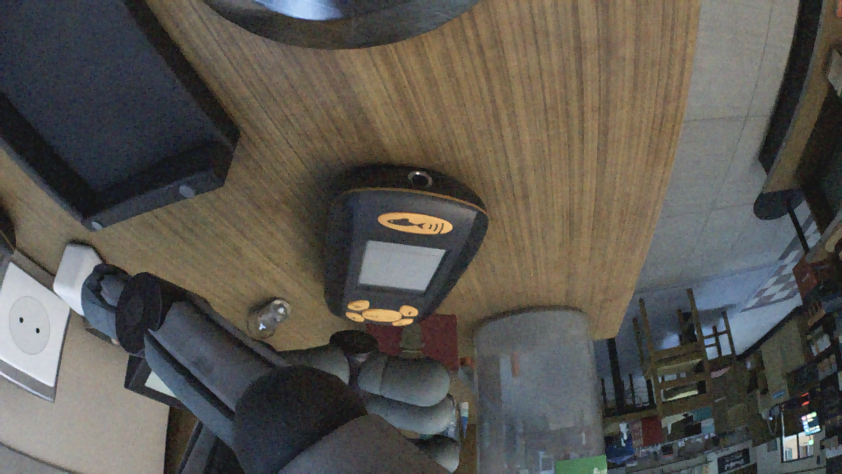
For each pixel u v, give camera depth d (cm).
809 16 68.9
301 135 15.1
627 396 598.0
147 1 9.2
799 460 507.5
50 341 23.8
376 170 15.9
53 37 7.9
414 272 19.0
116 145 13.0
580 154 16.0
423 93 13.6
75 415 30.0
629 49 11.6
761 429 376.0
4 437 18.2
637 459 847.0
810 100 86.3
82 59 9.2
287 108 13.9
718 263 214.7
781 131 111.5
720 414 432.6
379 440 5.1
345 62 12.4
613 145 15.5
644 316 245.8
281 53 11.9
